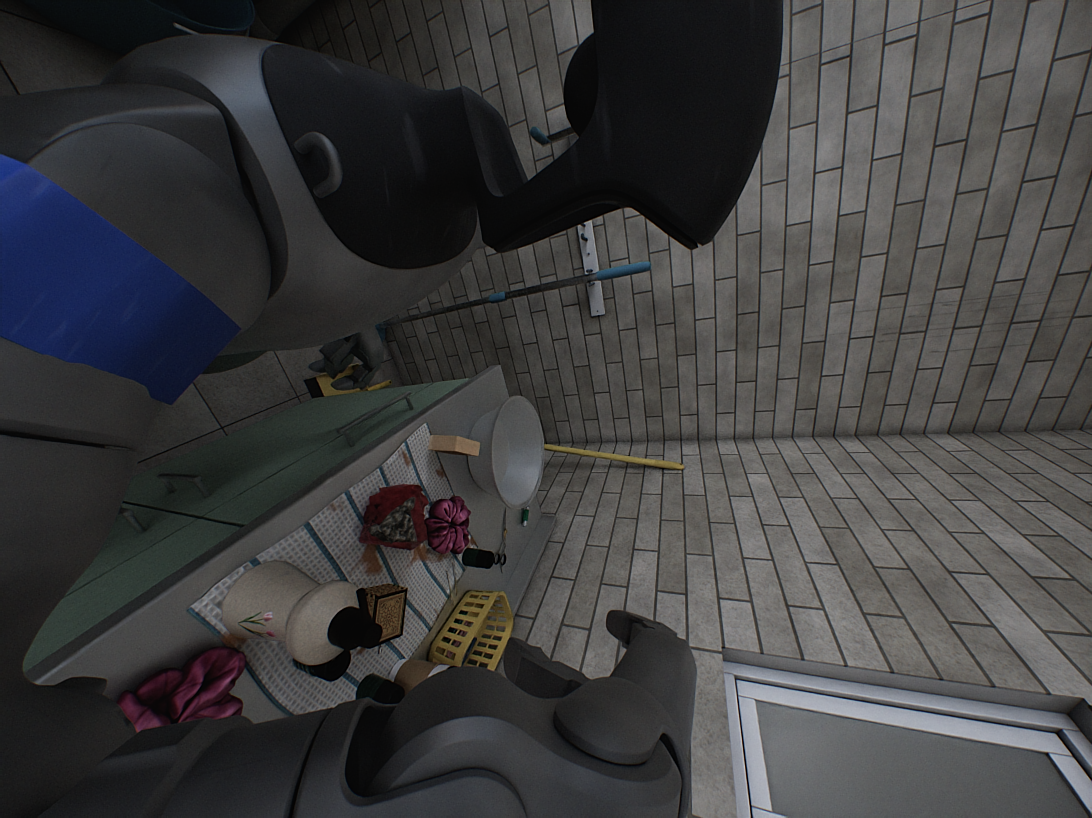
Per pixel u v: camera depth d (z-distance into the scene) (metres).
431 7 0.883
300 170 0.131
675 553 0.788
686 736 0.152
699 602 0.660
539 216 0.145
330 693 0.377
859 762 0.438
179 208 0.092
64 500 0.079
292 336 0.191
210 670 0.266
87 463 0.084
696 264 0.980
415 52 0.949
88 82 0.680
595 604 0.710
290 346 0.212
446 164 0.156
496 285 1.219
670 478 1.061
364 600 0.251
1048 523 0.617
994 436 0.884
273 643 0.326
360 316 0.208
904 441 0.959
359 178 0.148
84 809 0.062
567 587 0.766
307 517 0.371
